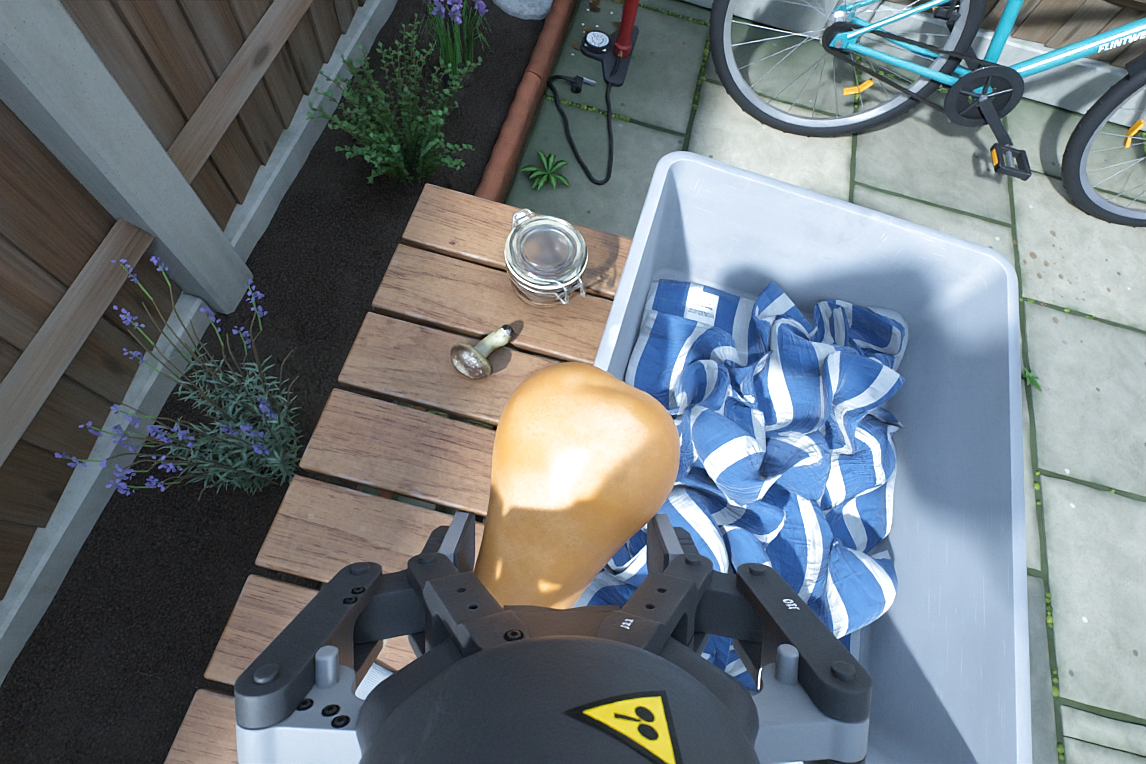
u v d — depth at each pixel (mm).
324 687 138
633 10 1596
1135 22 1319
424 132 1303
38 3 663
